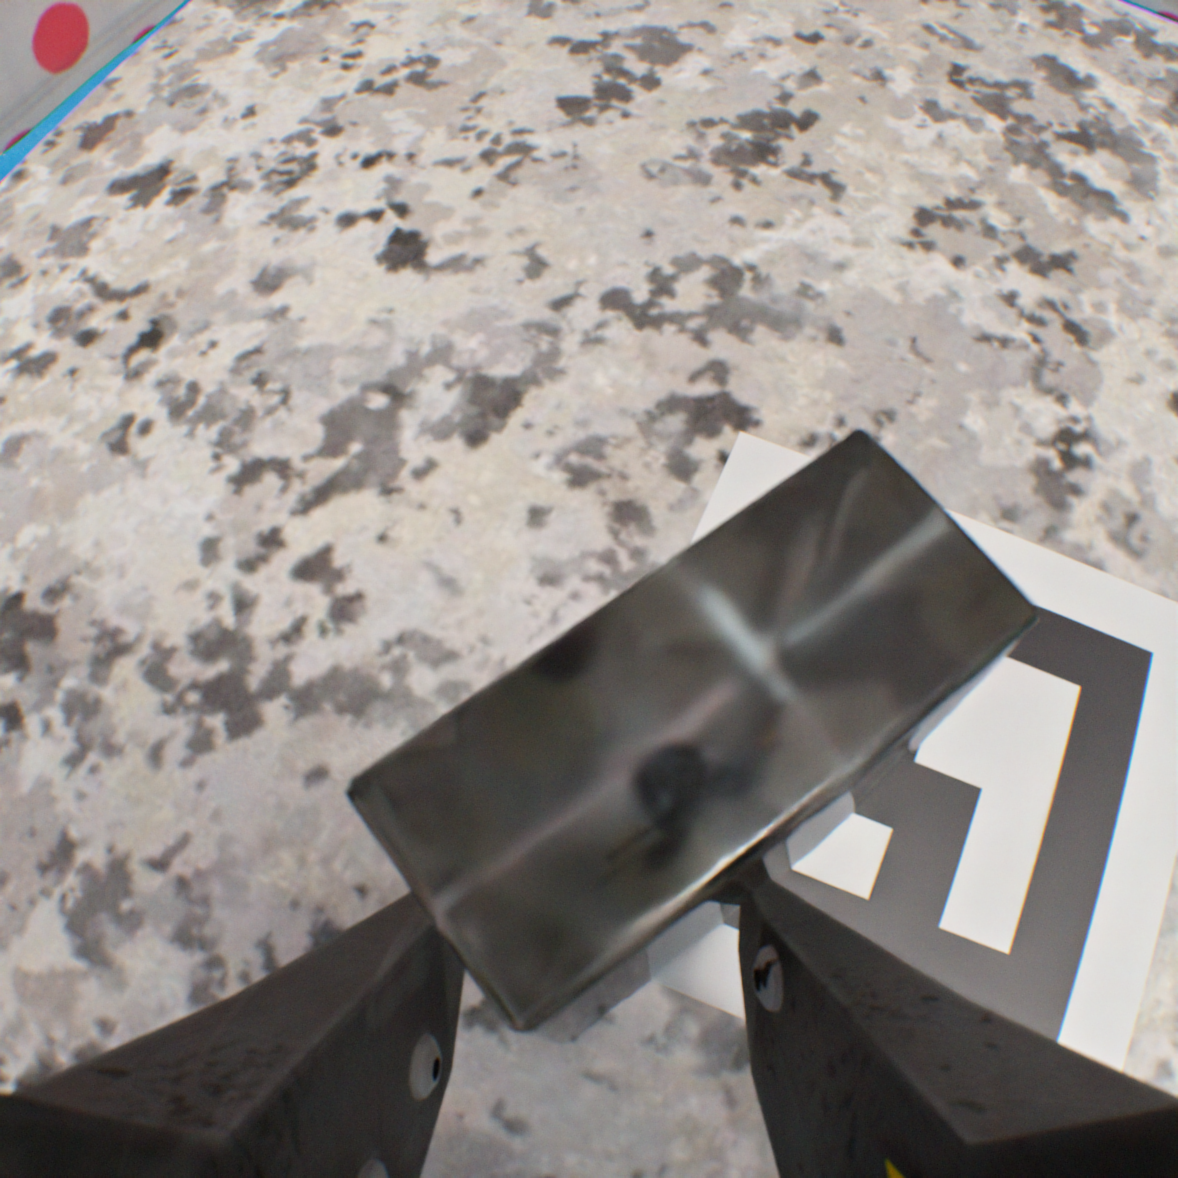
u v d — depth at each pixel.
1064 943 0.123
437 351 0.163
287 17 0.205
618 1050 0.119
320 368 0.162
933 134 0.186
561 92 0.191
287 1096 0.061
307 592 0.145
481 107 0.189
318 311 0.167
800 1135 0.081
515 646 0.142
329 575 0.146
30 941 0.124
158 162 0.186
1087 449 0.155
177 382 0.162
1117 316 0.167
